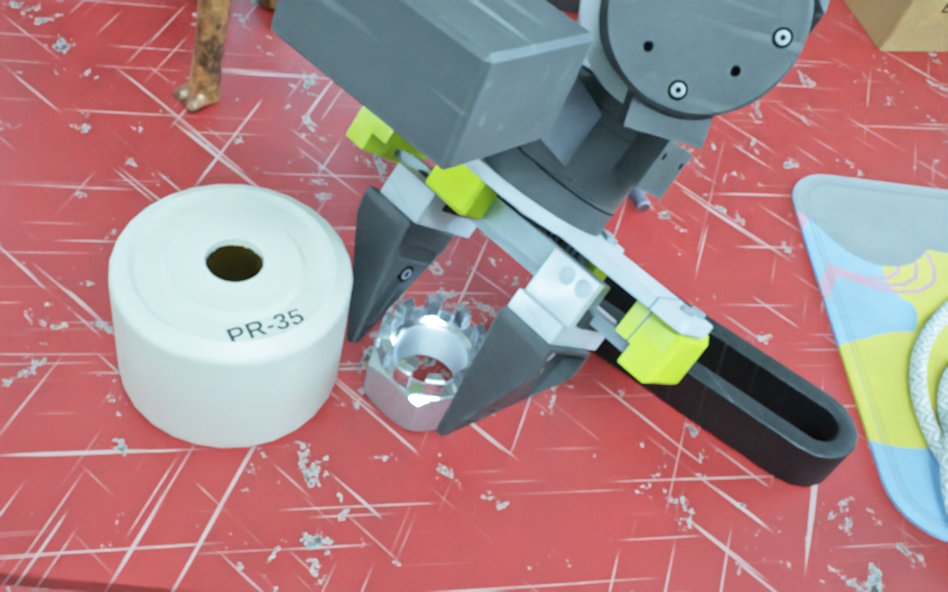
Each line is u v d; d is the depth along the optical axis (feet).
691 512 1.353
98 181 1.527
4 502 1.186
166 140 1.609
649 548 1.307
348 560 1.219
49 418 1.264
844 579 1.333
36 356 1.317
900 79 2.118
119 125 1.610
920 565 1.370
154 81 1.690
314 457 1.298
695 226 1.716
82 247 1.443
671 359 1.152
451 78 0.757
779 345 1.577
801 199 1.802
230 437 1.253
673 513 1.347
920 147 1.979
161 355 1.143
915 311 1.672
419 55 0.769
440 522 1.274
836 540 1.369
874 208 1.823
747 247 1.706
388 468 1.308
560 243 1.293
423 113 0.784
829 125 1.971
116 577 1.155
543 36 0.794
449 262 1.557
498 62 0.741
